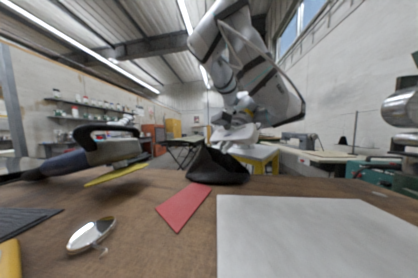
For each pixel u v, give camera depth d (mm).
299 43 1478
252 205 164
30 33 2943
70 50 3574
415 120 326
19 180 265
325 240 111
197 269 94
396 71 687
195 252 107
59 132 1549
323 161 759
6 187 249
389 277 83
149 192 216
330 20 1107
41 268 97
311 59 1330
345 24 963
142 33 2926
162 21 2715
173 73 5124
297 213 147
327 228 124
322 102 1194
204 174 257
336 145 1055
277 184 236
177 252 108
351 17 918
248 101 361
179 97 6243
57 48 3501
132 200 191
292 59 1703
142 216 155
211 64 305
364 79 841
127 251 110
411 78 363
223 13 214
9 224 139
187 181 259
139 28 2820
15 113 1238
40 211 165
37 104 1389
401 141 367
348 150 955
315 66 1275
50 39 3147
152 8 2409
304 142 1090
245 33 226
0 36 2917
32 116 1351
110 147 194
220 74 356
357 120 888
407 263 91
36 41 3221
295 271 87
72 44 3335
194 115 6165
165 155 3414
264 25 2667
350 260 94
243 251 102
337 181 244
